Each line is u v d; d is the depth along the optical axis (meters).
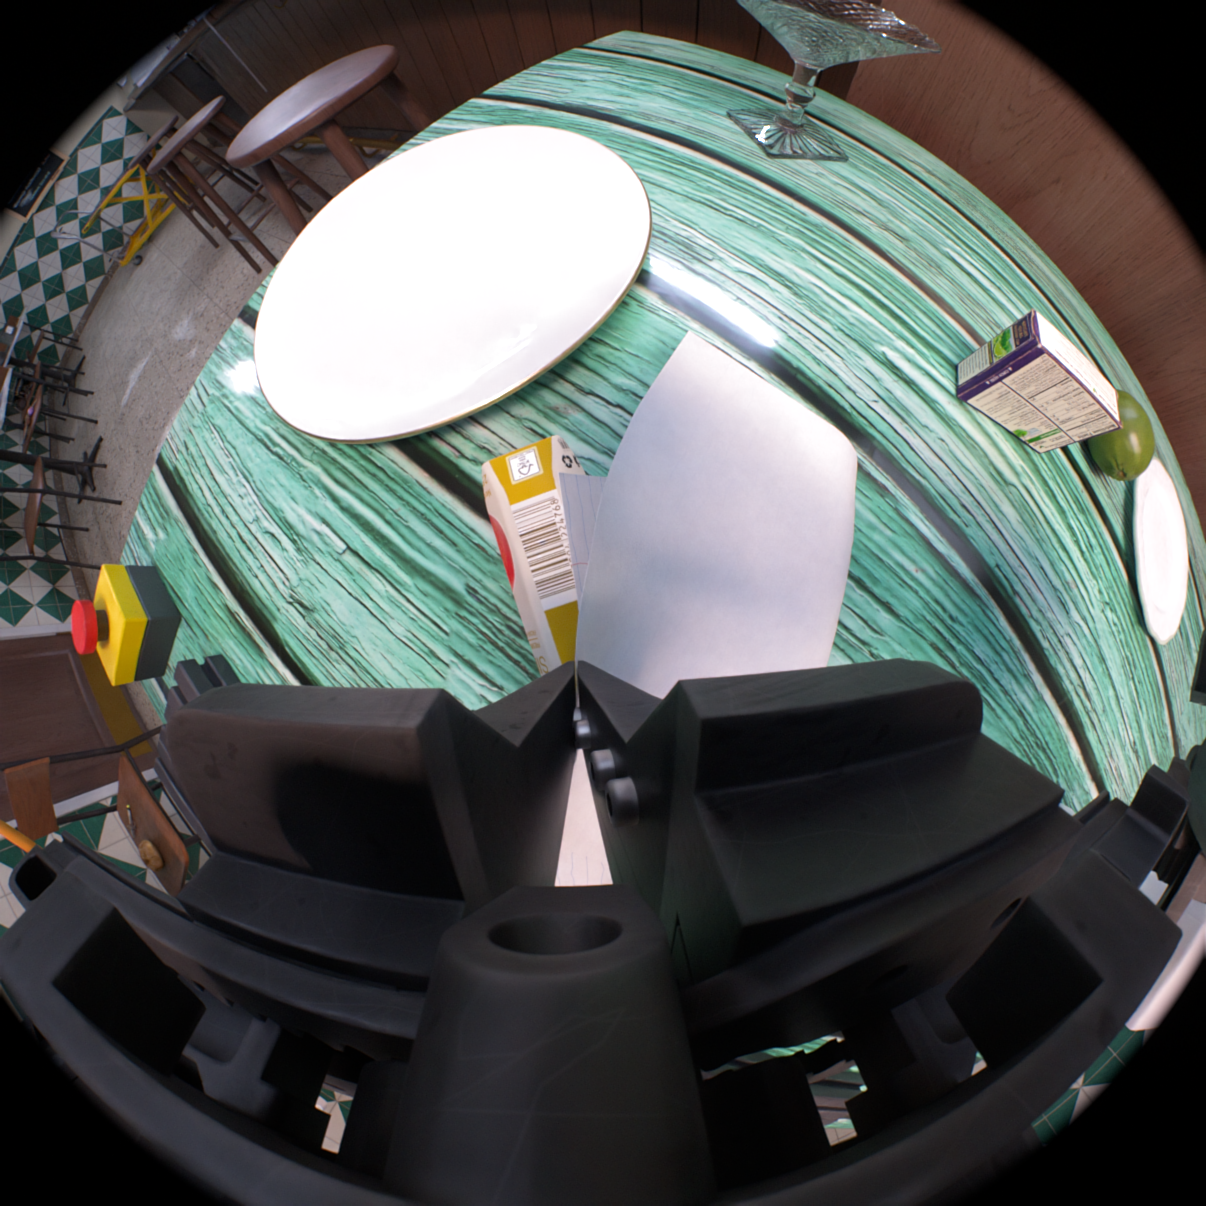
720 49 0.269
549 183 0.177
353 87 0.211
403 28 0.317
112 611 0.173
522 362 0.175
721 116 0.170
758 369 0.181
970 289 0.160
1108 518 0.152
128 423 1.141
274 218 1.025
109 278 1.238
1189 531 0.127
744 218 0.176
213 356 0.217
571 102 0.181
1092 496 0.154
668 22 0.241
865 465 0.177
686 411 0.144
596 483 0.133
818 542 0.153
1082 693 0.160
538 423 0.193
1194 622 0.128
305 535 0.208
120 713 1.062
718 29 0.225
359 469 0.203
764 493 0.150
